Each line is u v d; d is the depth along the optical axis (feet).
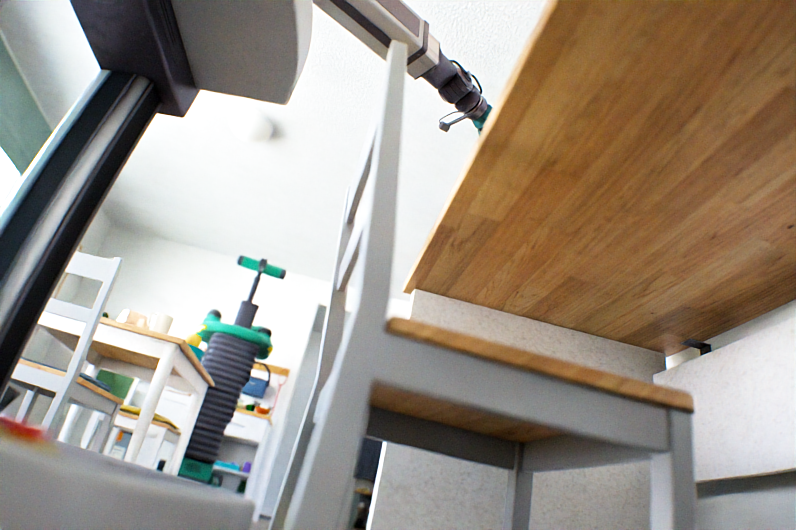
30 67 8.965
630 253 2.390
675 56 1.405
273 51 2.587
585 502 2.789
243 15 2.405
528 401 1.531
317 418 2.303
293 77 2.731
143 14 2.226
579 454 2.130
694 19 1.282
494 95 7.708
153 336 5.983
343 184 10.649
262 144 9.964
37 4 7.482
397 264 13.456
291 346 14.245
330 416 1.336
